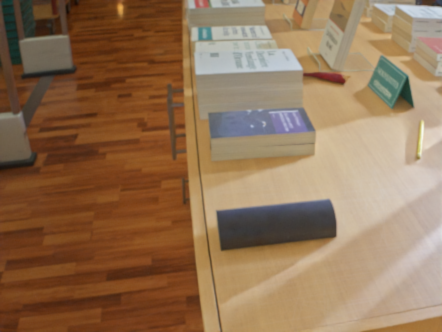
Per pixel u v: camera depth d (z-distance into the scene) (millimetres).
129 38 3772
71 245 1766
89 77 3059
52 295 1553
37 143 2319
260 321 577
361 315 608
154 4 4721
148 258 1780
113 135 2469
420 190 853
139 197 2070
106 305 1566
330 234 713
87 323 1491
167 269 1750
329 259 682
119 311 1556
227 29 1343
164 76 3173
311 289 631
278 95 998
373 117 1064
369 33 1593
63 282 1610
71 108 2671
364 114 1071
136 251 1799
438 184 877
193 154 857
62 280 1616
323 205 714
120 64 3288
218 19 1402
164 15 4397
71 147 2326
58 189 2033
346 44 1226
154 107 2782
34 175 2092
